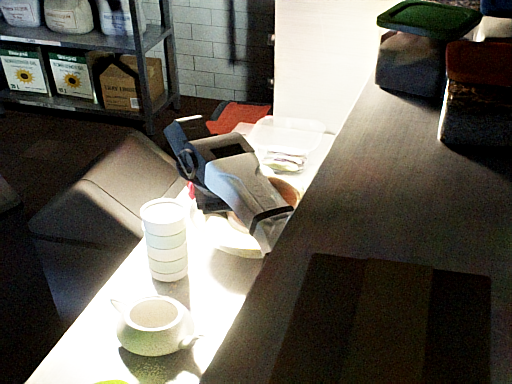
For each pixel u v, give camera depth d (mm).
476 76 769
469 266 664
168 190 1921
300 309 486
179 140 974
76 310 2108
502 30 995
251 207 819
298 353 452
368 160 826
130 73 3284
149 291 1328
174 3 3244
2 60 3396
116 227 1777
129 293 1323
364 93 979
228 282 1351
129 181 1830
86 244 1850
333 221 723
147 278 1359
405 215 733
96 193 1729
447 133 842
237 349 574
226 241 1388
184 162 916
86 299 2051
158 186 1900
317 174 800
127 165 1853
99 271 1933
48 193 3034
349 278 514
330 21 1628
